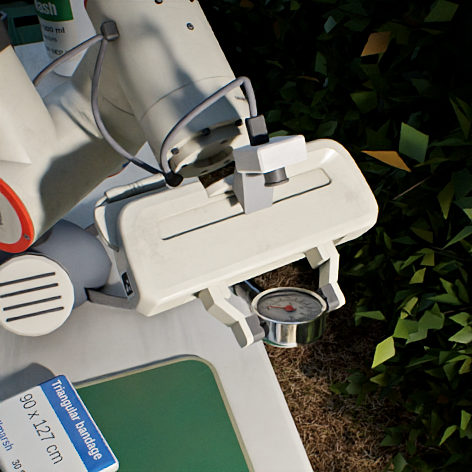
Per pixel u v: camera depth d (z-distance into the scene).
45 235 0.812
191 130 0.585
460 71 1.136
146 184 0.590
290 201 0.615
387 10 1.158
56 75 1.168
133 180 0.995
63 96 0.656
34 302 0.770
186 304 0.848
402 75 1.171
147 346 0.809
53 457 0.701
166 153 0.576
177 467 0.708
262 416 0.747
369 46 1.016
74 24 1.111
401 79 1.305
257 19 1.878
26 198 0.603
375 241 1.481
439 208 1.313
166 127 0.592
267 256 0.596
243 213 0.601
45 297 0.773
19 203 0.599
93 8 0.614
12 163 0.604
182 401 0.757
